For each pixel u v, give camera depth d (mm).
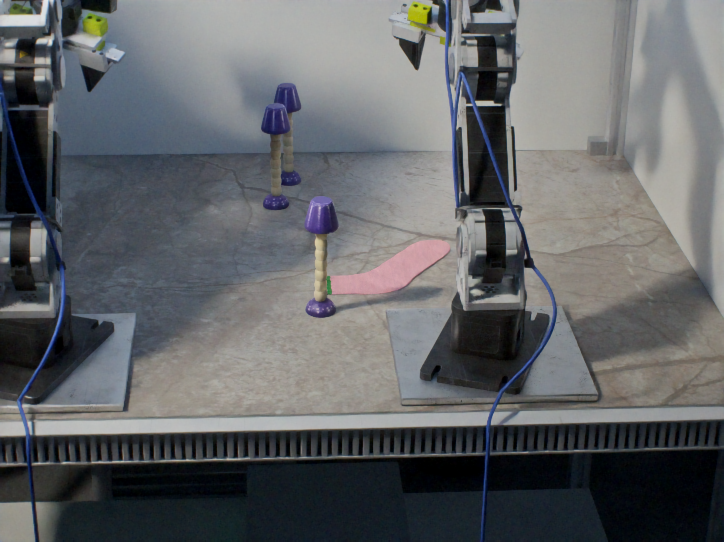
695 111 2171
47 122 1871
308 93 2556
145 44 2499
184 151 2586
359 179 2493
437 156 2595
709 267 2115
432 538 2730
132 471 3105
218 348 1953
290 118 2429
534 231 2310
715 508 1950
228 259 2201
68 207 2368
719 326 2030
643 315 2057
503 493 2866
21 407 1769
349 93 2561
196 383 1869
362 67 2542
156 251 2223
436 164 2561
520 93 2582
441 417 1810
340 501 2524
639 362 1935
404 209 2381
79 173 2500
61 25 2089
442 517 2791
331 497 2534
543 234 2300
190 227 2304
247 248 2237
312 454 1798
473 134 1904
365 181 2486
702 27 2128
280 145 2343
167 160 2559
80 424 1782
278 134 2317
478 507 2822
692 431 1821
